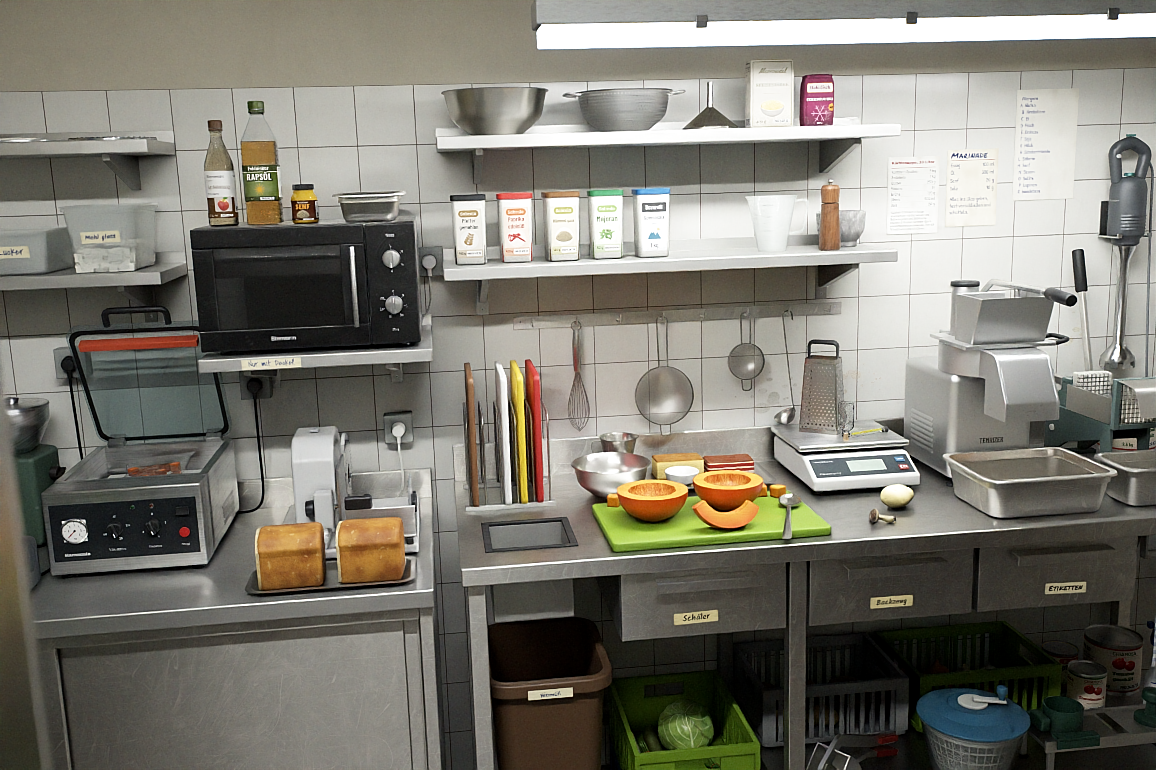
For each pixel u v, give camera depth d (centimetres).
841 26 228.9
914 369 293.4
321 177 281.4
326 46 275.8
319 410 292.2
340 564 233.8
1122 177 303.5
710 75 289.5
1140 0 235.6
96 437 286.0
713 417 306.9
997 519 252.8
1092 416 283.4
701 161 293.3
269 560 230.8
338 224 246.7
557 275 265.7
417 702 243.6
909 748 288.5
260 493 291.4
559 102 285.7
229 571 245.9
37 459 263.3
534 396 265.9
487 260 283.2
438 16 277.9
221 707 236.6
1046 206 308.3
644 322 298.9
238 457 291.7
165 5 269.3
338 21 275.1
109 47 269.4
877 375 311.0
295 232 243.7
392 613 234.2
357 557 233.5
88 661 231.0
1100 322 316.9
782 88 276.2
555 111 286.0
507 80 283.0
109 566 243.9
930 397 284.7
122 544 243.3
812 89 277.0
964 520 252.7
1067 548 251.6
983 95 300.1
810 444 282.5
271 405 290.3
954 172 302.7
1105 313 316.5
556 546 242.7
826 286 301.2
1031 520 251.4
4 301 277.0
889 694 301.8
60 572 242.7
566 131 286.6
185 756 237.6
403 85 279.9
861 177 299.9
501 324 294.3
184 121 274.7
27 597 53.9
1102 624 325.2
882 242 304.0
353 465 296.1
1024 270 310.9
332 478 262.2
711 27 225.4
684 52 287.5
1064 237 310.7
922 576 249.1
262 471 286.0
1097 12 234.8
